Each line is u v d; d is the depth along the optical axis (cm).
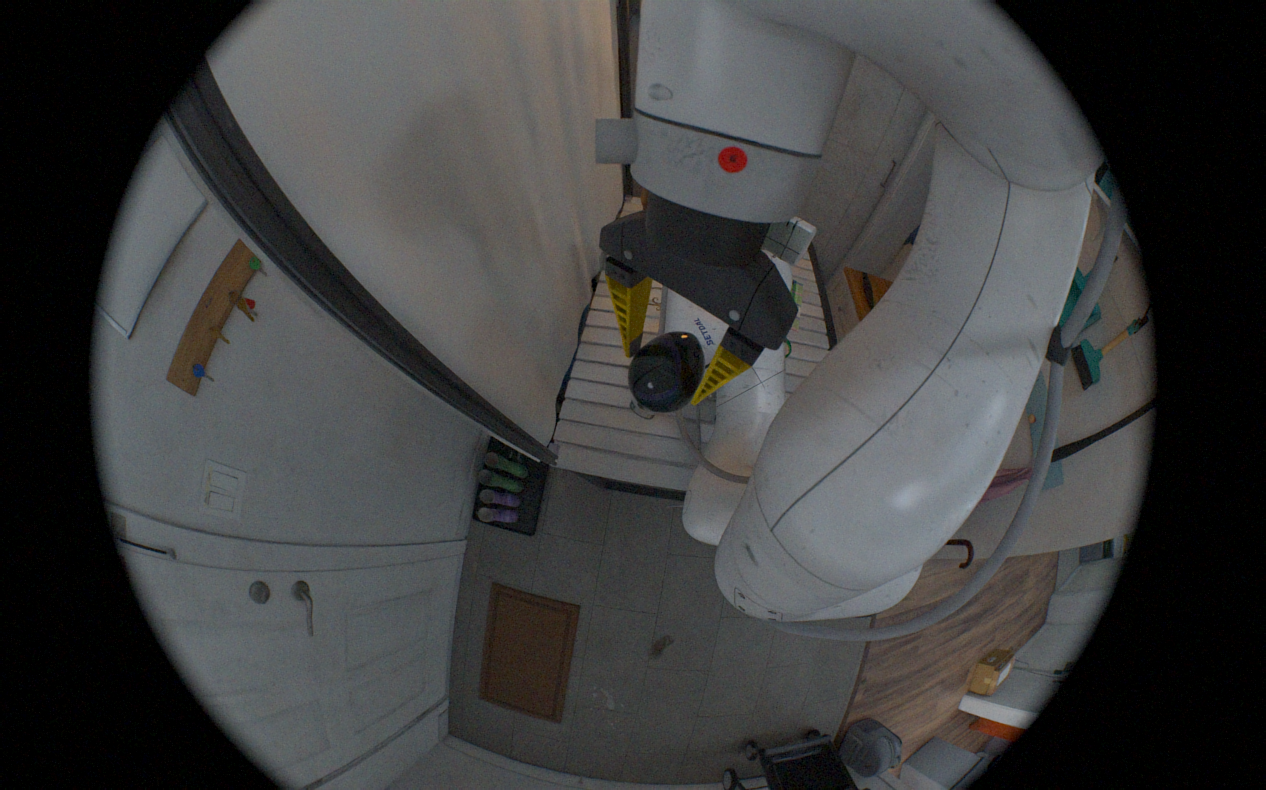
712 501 25.4
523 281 37.0
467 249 24.8
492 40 15.1
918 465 6.1
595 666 101.9
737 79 5.1
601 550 126.5
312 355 49.7
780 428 9.6
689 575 120.0
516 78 21.5
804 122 5.8
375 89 8.8
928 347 7.4
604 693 95.0
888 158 80.4
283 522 38.3
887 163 82.8
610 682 97.9
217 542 17.5
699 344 23.7
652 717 87.7
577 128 40.1
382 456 77.3
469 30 12.1
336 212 10.3
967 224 5.5
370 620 60.1
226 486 23.8
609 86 48.4
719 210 8.9
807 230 13.7
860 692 76.5
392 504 80.9
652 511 133.4
